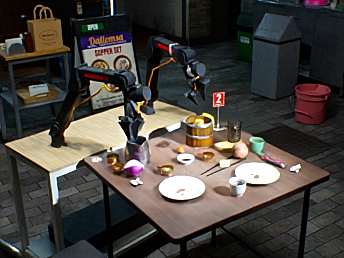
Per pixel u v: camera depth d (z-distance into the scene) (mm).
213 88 5484
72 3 6071
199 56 6813
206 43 7525
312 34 5166
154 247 2804
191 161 2112
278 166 2084
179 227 1684
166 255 2738
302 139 4168
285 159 2154
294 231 2929
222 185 1949
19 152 2270
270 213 3114
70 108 2191
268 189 1914
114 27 4447
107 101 4476
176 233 1651
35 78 5965
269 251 2752
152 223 1733
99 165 2127
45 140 2393
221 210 1779
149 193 1899
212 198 1858
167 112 2723
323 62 5125
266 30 4954
